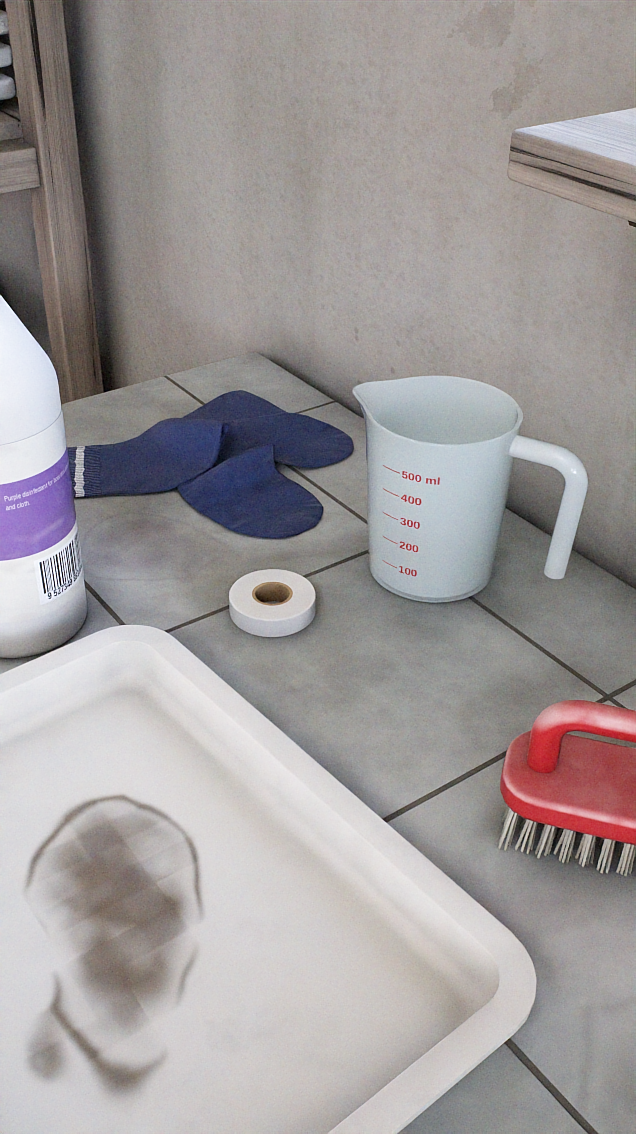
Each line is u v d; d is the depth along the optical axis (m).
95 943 0.499
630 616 0.712
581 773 0.541
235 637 0.689
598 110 0.655
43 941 0.500
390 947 0.500
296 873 0.534
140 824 0.558
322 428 0.911
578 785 0.534
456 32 0.727
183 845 0.547
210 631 0.694
